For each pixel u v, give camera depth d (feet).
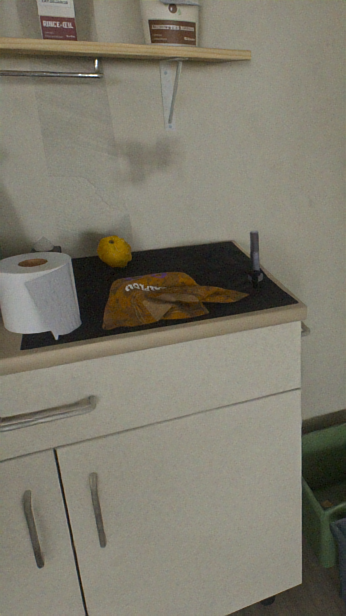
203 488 3.306
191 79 3.948
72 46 2.972
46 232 3.825
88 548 3.070
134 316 2.930
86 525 3.018
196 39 3.480
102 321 2.897
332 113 4.543
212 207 4.323
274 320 3.104
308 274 4.934
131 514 3.129
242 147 4.281
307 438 5.101
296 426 3.489
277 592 3.894
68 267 2.803
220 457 3.291
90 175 3.837
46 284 2.656
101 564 3.142
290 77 4.281
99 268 3.693
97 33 3.588
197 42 3.503
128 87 3.775
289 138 4.438
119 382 2.843
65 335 2.706
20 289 2.653
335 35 4.342
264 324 3.082
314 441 5.153
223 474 3.342
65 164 3.743
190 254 4.039
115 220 4.011
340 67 4.447
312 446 5.158
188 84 3.949
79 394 2.764
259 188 4.455
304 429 5.494
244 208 4.450
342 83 4.500
